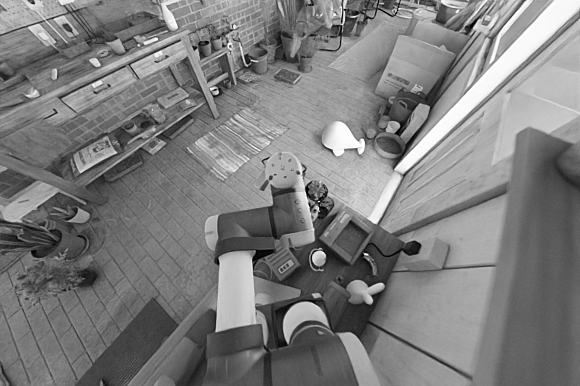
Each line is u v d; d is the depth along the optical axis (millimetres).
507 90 801
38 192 1350
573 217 164
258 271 594
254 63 2405
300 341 208
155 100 1946
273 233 289
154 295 1231
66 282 1069
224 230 277
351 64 2664
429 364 279
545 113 523
